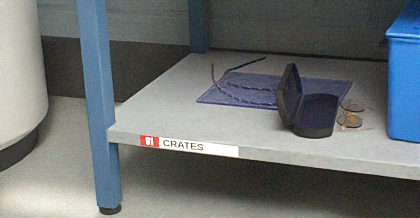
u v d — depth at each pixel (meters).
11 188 1.427
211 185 1.404
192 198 1.359
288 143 1.171
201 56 1.624
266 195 1.358
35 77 1.523
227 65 1.557
